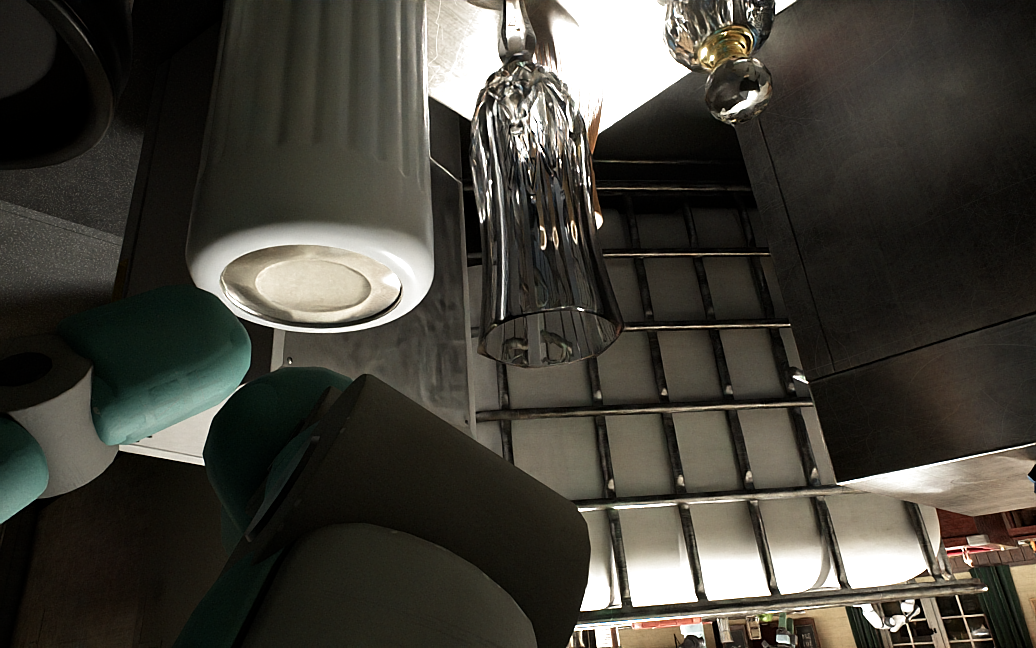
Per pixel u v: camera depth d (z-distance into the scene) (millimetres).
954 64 630
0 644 4391
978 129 601
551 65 372
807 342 662
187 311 122
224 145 184
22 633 4263
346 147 182
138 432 118
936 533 1562
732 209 1924
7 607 4481
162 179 1265
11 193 1821
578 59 394
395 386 1117
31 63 178
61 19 154
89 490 4017
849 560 1508
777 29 780
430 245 199
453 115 1590
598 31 377
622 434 1552
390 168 188
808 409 1632
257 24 199
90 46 161
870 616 6758
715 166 1963
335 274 193
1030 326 537
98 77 170
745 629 8691
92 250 2093
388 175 186
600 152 1864
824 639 8014
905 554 1526
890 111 662
